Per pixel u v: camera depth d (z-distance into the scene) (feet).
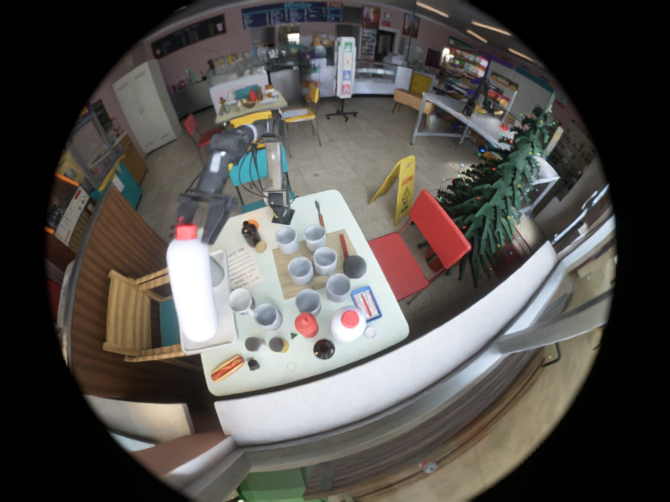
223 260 2.403
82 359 0.767
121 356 1.500
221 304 2.104
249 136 1.283
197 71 10.255
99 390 0.802
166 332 2.337
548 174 3.808
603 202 1.172
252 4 6.461
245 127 1.257
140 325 1.948
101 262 1.634
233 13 6.657
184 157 8.329
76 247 2.729
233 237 2.660
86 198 3.223
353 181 6.843
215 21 6.642
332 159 7.551
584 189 3.122
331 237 2.667
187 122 5.084
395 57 10.259
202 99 11.763
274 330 2.041
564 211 4.537
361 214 6.045
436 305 4.582
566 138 8.081
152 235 3.245
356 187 6.679
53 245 1.764
